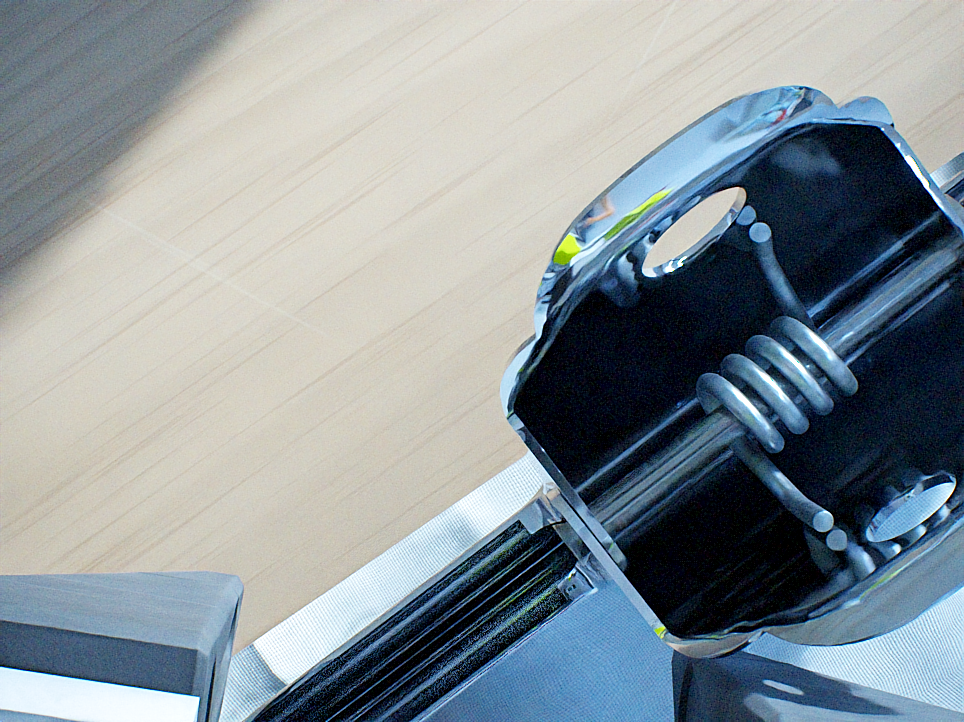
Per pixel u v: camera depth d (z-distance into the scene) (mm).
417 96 277
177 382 275
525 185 276
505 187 276
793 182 218
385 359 275
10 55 278
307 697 254
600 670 271
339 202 276
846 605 202
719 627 215
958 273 236
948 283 248
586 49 278
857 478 225
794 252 236
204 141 277
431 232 276
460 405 274
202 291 275
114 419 274
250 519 273
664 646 271
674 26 278
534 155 277
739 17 278
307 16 278
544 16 278
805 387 225
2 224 276
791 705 199
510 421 222
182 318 275
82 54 278
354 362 275
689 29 278
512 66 277
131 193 276
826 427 244
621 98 277
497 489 273
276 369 275
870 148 224
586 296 207
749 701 204
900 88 277
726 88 277
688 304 228
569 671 271
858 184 231
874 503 217
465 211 276
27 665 187
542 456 222
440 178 276
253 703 271
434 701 249
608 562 223
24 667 187
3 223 276
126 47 278
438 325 275
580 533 223
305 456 274
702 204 276
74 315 275
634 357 230
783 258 235
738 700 207
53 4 278
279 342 275
